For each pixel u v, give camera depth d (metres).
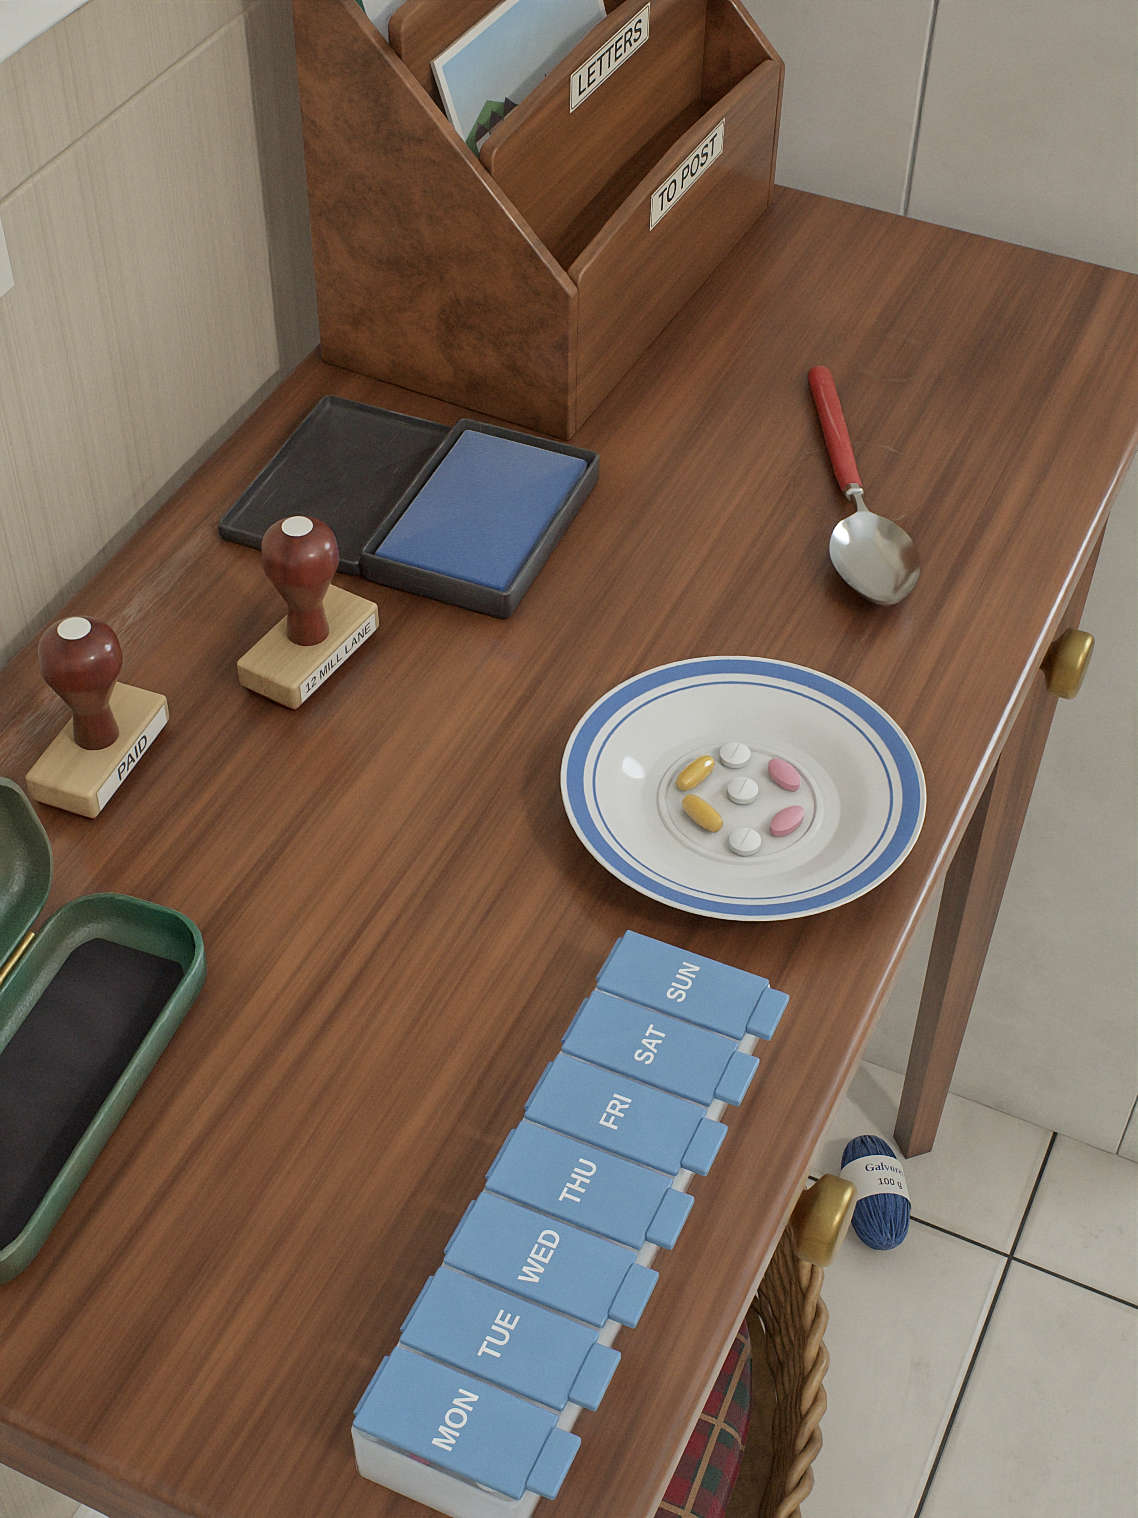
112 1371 0.648
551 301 0.935
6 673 0.869
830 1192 0.770
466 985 0.757
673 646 0.887
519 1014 0.748
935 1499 1.430
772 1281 1.491
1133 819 1.386
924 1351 1.509
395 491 0.954
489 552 0.908
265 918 0.778
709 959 0.729
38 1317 0.661
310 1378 0.647
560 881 0.793
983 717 0.859
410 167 0.923
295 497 0.950
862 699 0.838
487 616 0.899
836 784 0.821
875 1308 1.533
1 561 0.889
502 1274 0.641
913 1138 1.604
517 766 0.836
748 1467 1.432
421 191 0.929
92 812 0.805
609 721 0.830
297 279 1.051
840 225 1.127
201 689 0.864
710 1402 1.416
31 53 0.798
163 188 0.912
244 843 0.804
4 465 0.869
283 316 1.050
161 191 0.912
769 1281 1.496
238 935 0.772
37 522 0.905
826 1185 0.773
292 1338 0.657
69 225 0.857
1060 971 1.516
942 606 0.908
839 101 1.133
